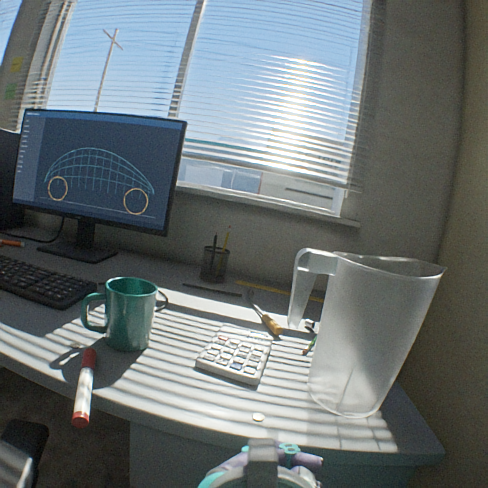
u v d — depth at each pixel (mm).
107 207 799
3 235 833
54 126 761
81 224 857
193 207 1003
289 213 974
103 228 1049
